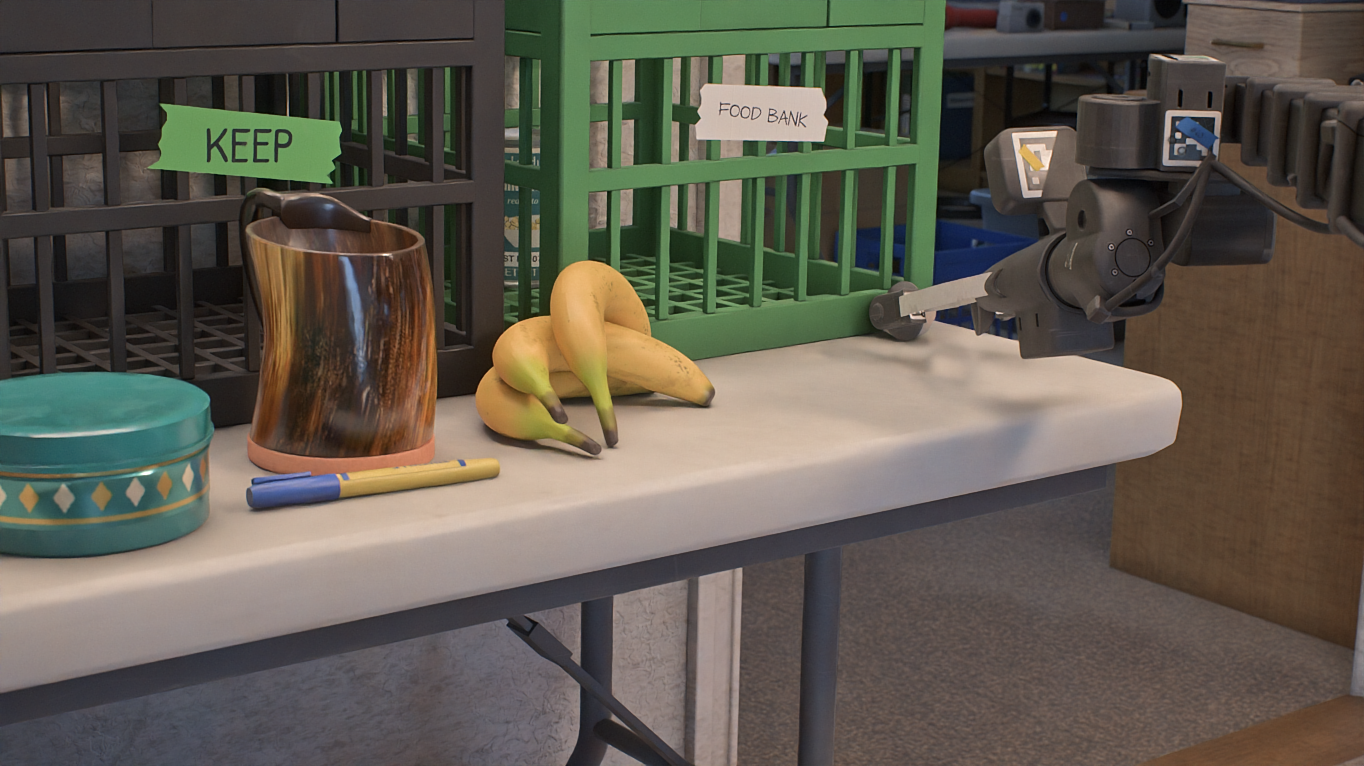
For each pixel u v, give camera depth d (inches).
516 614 44.95
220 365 53.89
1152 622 126.36
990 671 117.98
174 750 67.79
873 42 58.63
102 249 63.17
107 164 46.38
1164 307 130.23
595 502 44.48
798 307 58.78
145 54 46.29
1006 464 51.63
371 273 44.35
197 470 41.12
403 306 44.76
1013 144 50.59
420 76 57.56
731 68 75.32
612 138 53.92
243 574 39.82
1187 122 46.43
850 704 112.84
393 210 59.52
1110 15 200.17
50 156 58.41
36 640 37.59
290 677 69.83
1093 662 119.66
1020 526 144.70
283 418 45.09
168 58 46.60
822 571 57.58
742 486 46.71
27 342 56.58
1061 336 49.43
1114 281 46.95
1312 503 123.27
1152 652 121.40
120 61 46.00
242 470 45.63
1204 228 46.32
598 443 48.44
